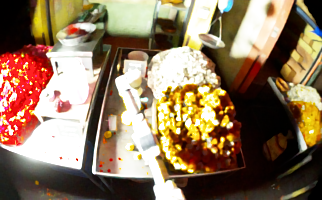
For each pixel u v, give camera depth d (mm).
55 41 1916
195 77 1234
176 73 1192
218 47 1374
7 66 670
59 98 868
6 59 682
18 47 2859
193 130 856
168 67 1257
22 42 3055
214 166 864
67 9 1978
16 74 764
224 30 3111
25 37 2832
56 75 1065
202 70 1237
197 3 1529
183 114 928
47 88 975
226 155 877
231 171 973
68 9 2015
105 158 896
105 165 868
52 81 1031
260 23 1925
